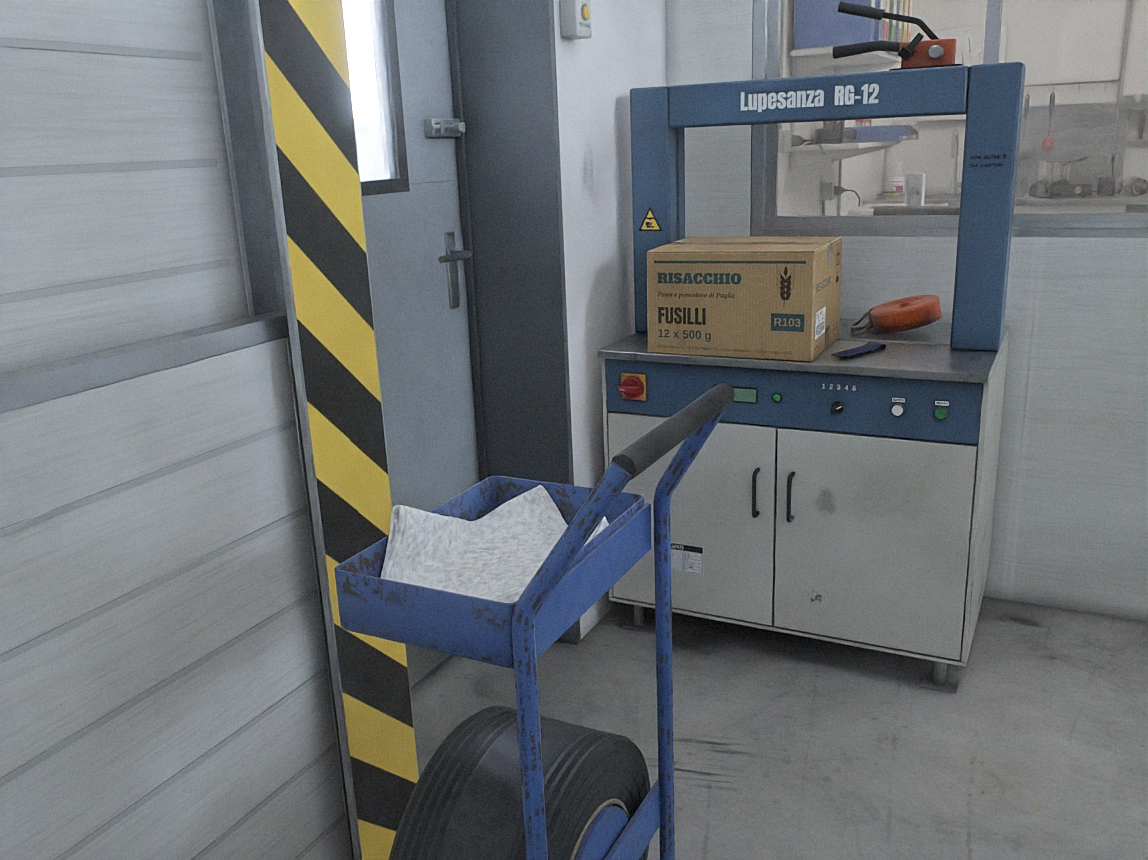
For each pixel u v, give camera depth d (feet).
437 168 7.500
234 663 4.144
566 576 3.274
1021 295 8.250
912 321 7.883
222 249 4.129
